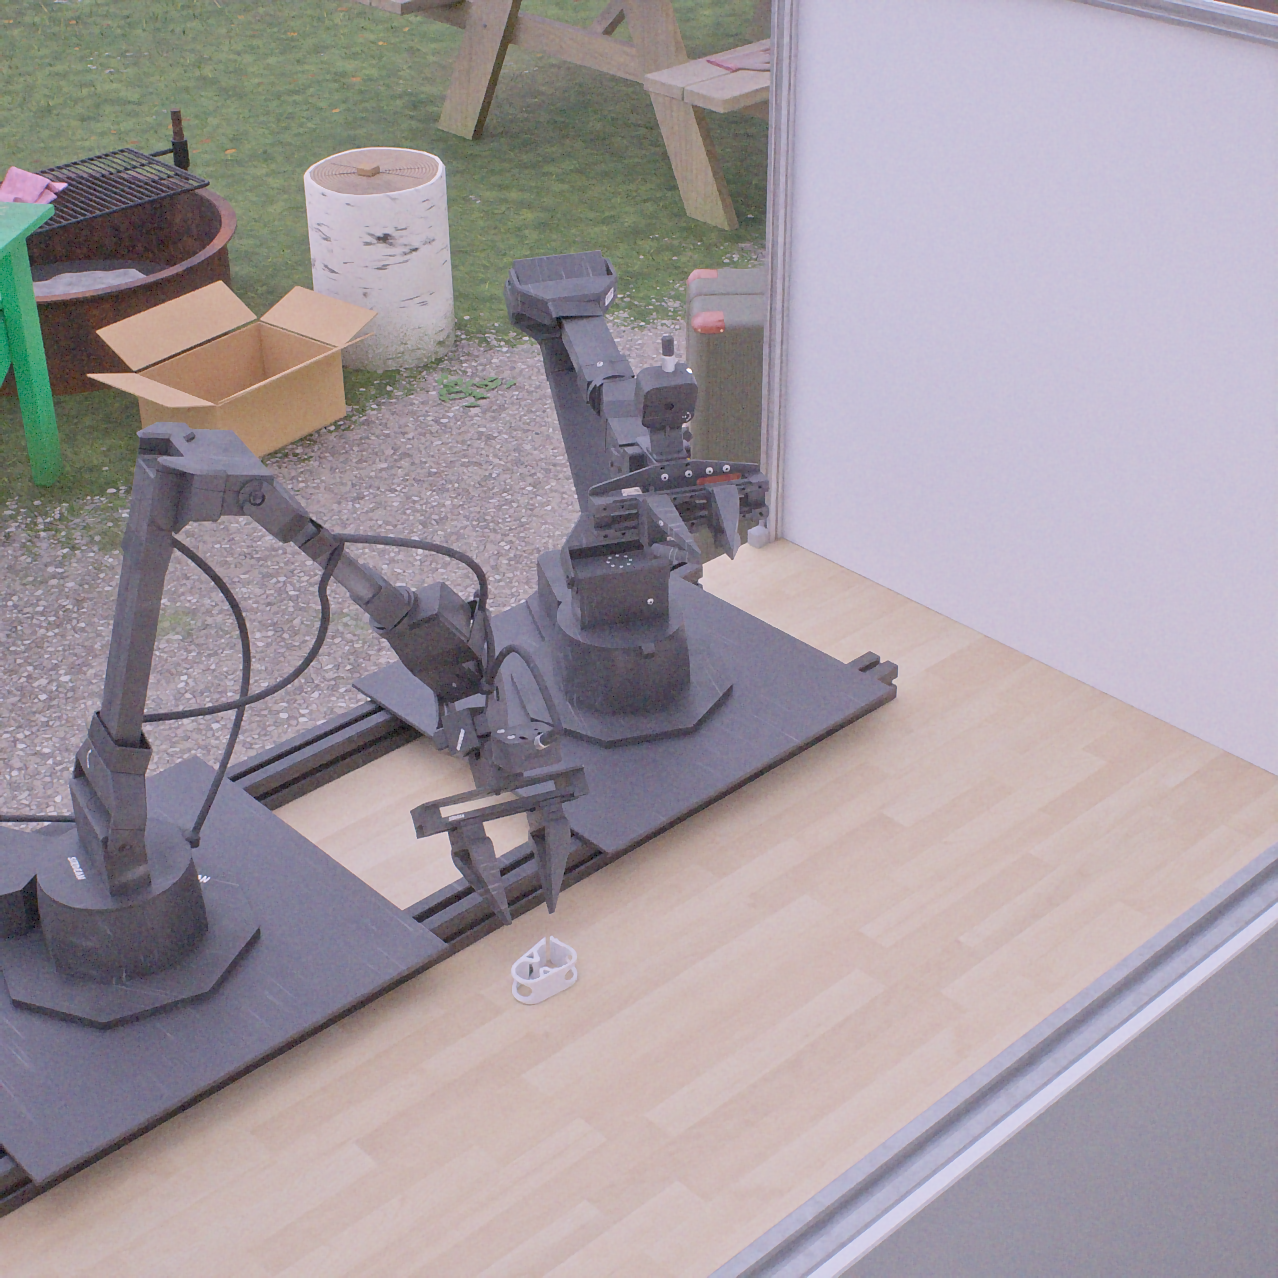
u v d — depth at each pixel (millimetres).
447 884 1869
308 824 1947
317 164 4827
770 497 2368
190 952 1707
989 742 2051
